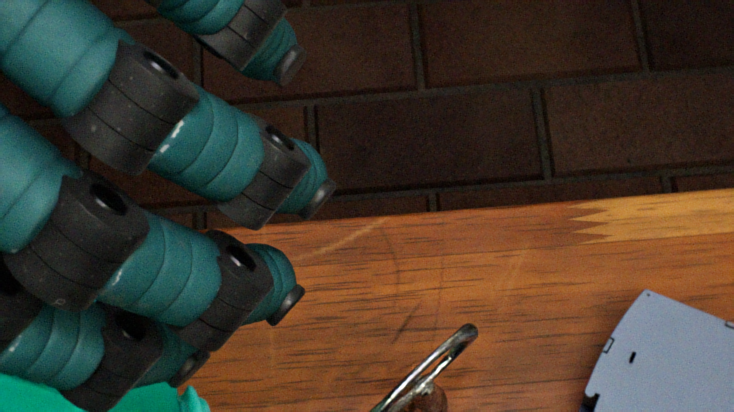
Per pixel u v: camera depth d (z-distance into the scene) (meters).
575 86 1.549
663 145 1.513
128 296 0.222
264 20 0.227
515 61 1.566
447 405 0.410
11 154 0.211
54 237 0.212
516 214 0.435
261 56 0.236
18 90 1.577
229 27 0.225
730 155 1.505
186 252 0.226
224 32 0.225
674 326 0.398
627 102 1.537
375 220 0.436
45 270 0.213
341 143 1.531
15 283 0.225
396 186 1.507
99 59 0.209
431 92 1.561
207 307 0.231
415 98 1.551
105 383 0.238
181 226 0.229
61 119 0.214
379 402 0.370
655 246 0.428
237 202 0.230
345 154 1.525
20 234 0.212
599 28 1.580
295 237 0.435
